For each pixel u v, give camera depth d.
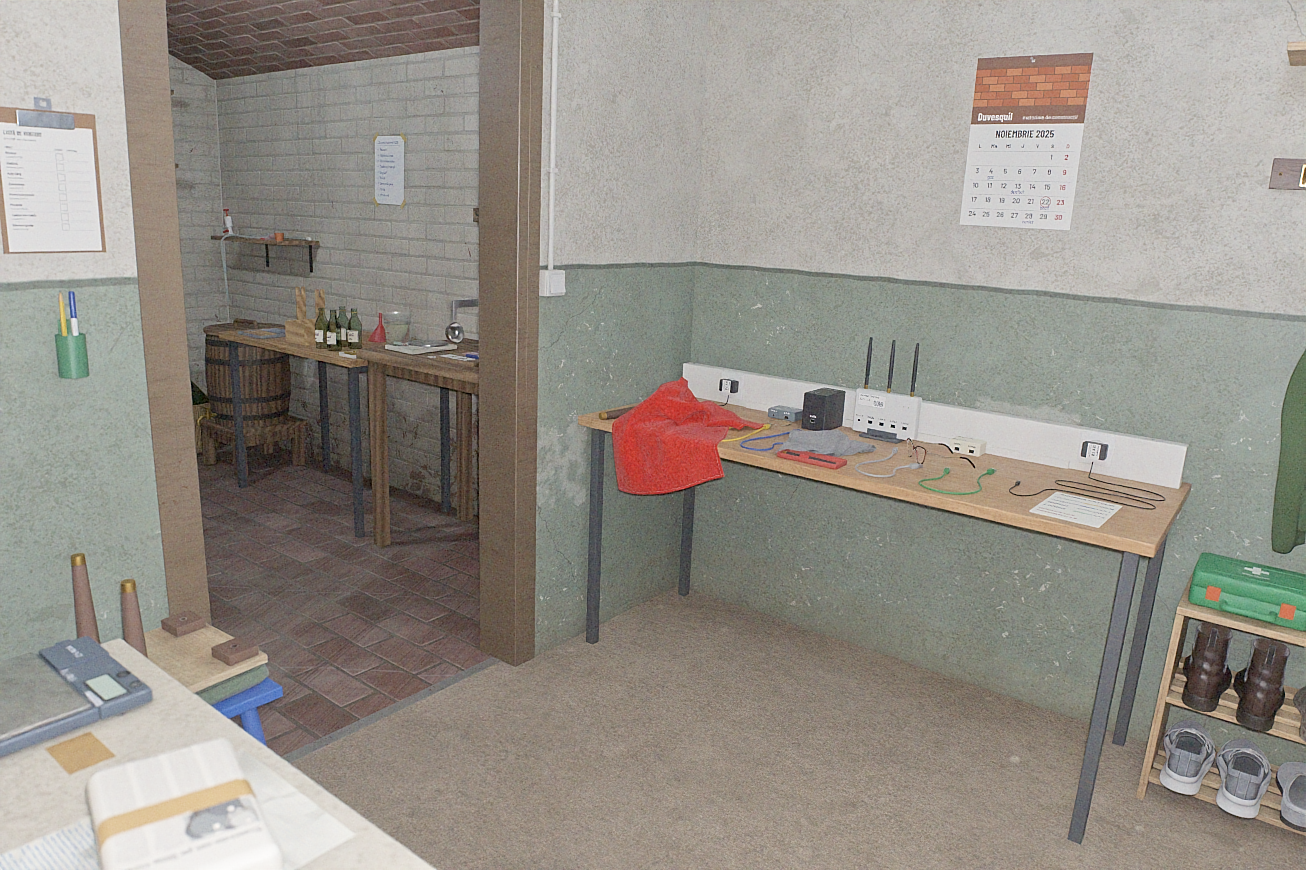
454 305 2.508
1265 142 2.027
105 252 1.581
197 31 4.122
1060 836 2.016
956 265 2.520
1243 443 2.158
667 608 3.141
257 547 3.515
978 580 2.633
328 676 2.579
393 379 4.211
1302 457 1.979
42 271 1.505
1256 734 2.239
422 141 3.814
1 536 1.525
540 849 1.914
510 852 1.900
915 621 2.780
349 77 4.047
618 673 2.678
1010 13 2.318
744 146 2.870
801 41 2.689
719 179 2.947
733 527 3.147
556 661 2.733
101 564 1.672
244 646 1.648
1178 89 2.116
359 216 4.167
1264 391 2.112
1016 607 2.576
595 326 2.702
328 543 3.597
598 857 1.898
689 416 2.605
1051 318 2.388
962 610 2.679
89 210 1.542
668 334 3.009
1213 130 2.087
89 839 0.806
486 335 2.516
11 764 0.906
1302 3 1.936
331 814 0.864
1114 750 2.368
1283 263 2.046
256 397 4.365
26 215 1.465
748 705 2.532
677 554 3.305
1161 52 2.124
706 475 2.414
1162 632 2.343
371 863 0.802
